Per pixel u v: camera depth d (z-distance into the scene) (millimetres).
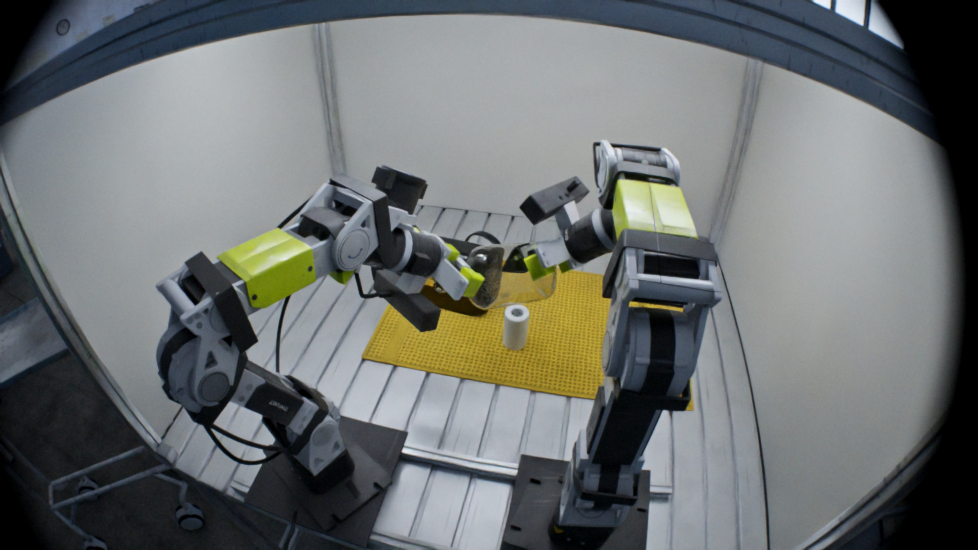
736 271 931
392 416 746
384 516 605
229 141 782
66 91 180
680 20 113
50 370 1784
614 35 850
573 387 781
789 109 649
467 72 995
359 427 698
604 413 411
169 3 139
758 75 770
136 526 1231
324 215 461
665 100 913
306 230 463
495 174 1154
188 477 641
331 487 601
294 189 1056
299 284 429
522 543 539
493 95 1018
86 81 173
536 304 947
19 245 340
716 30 110
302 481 608
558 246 558
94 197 487
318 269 447
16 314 832
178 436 686
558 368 816
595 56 895
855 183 441
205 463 654
